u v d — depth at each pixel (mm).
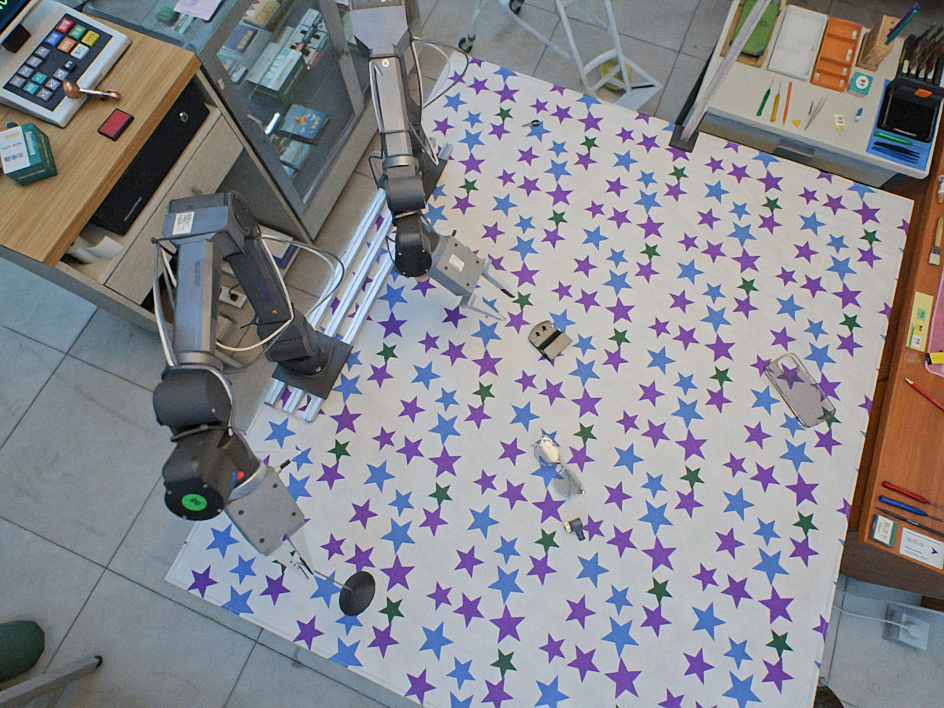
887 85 1335
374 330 1057
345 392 1019
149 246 1263
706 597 912
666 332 1055
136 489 1781
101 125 1095
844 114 1320
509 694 869
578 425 1000
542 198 1147
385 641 892
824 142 1297
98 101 1125
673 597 912
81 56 1115
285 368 1002
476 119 1209
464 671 879
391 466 978
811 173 1164
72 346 1930
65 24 1123
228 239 622
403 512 953
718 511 954
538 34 1997
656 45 2343
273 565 927
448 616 903
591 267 1098
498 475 973
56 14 1131
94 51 1128
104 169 1075
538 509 955
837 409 1009
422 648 889
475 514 952
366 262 1083
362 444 990
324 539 940
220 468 523
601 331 1056
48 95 1085
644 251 1109
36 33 1114
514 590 915
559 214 1135
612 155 1179
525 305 1073
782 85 1347
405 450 986
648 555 932
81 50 1117
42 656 1635
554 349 1019
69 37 1125
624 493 963
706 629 897
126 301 1261
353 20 707
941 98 1286
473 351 1044
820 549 935
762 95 1338
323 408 1010
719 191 1152
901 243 1113
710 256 1105
